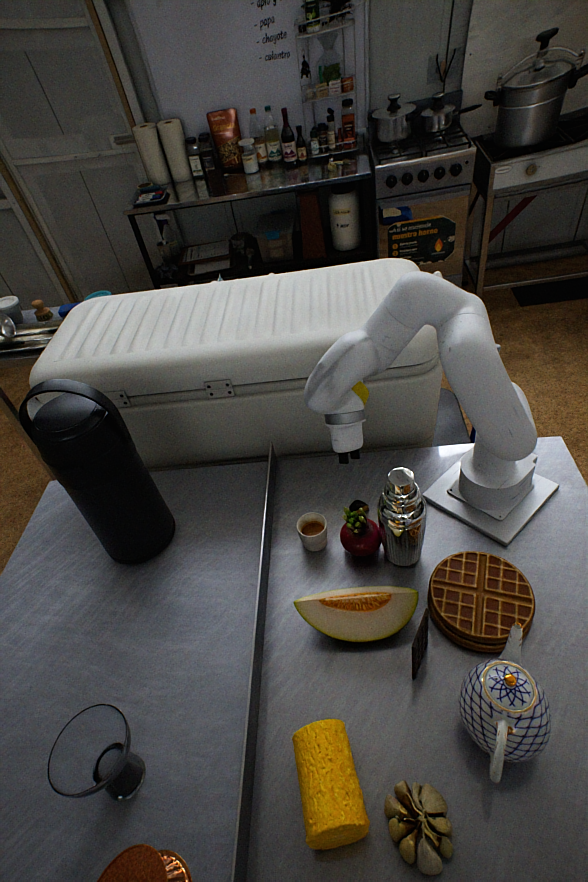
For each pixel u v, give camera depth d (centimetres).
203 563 111.9
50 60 300.4
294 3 273.3
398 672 89.6
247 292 134.1
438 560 103.8
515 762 74.5
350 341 85.3
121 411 125.0
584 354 281.6
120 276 380.9
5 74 306.6
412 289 79.9
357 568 105.2
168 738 87.9
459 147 272.2
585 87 296.1
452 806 76.2
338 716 86.1
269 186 284.1
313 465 127.9
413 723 83.8
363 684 89.1
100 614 106.9
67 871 79.3
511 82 262.4
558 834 73.6
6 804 86.3
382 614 91.7
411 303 80.4
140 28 281.9
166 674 95.7
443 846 71.2
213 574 109.5
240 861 72.2
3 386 349.2
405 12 280.0
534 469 107.1
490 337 76.8
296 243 330.3
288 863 74.7
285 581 105.5
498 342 301.2
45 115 316.0
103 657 100.1
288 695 89.6
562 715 82.1
